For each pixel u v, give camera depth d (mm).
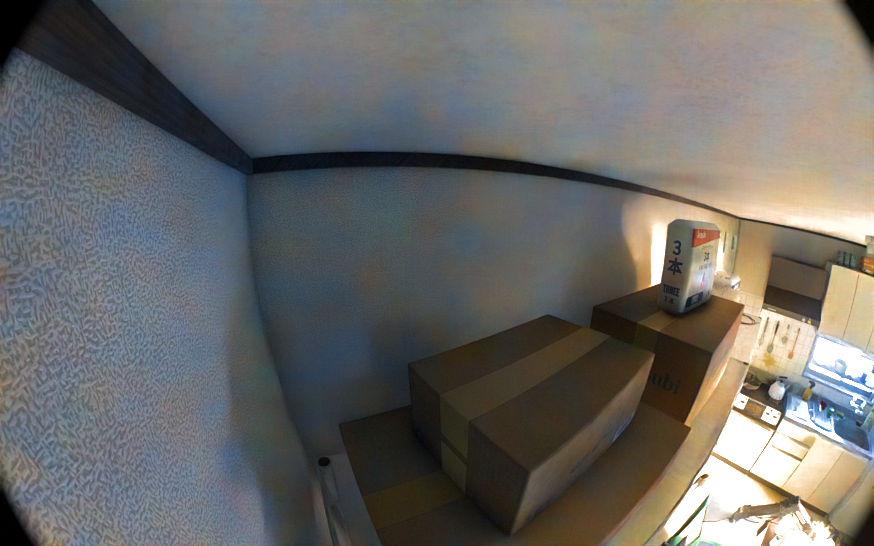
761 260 1640
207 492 91
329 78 133
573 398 254
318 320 404
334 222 384
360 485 273
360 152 365
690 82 96
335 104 177
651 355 311
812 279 1012
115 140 56
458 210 465
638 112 164
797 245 1250
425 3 74
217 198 202
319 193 365
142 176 82
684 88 105
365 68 127
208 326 163
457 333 520
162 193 104
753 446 1300
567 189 567
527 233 541
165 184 107
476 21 87
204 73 87
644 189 703
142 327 81
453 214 463
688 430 290
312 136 257
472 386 287
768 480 1028
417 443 347
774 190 281
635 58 93
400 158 392
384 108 199
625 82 122
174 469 72
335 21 79
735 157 197
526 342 379
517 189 508
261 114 166
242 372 221
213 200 192
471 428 234
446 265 479
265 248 348
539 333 403
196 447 100
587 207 608
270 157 313
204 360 144
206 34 60
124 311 68
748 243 1757
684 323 431
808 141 79
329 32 86
